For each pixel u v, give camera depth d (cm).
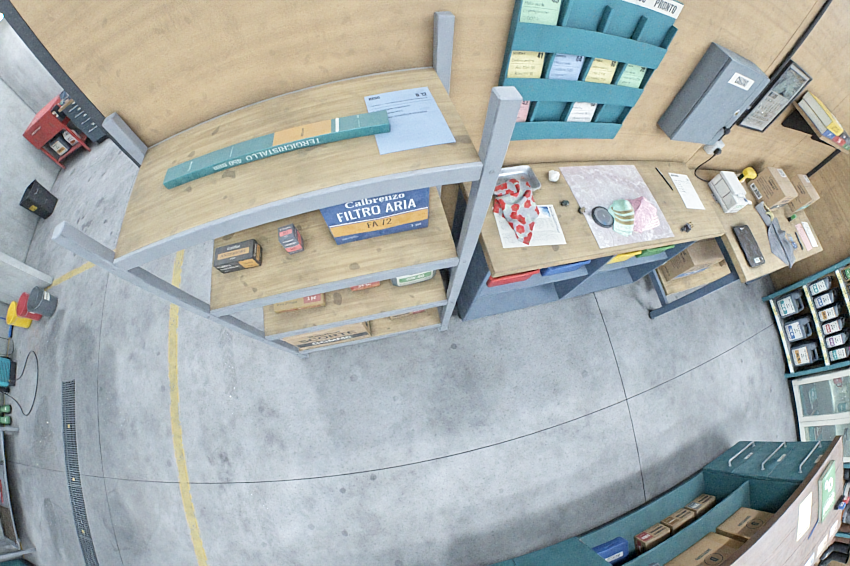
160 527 138.3
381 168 51.0
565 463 152.6
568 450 155.0
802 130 62.0
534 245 95.6
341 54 55.7
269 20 42.8
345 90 59.6
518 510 145.5
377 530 144.4
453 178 53.3
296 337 137.2
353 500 150.1
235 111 59.9
